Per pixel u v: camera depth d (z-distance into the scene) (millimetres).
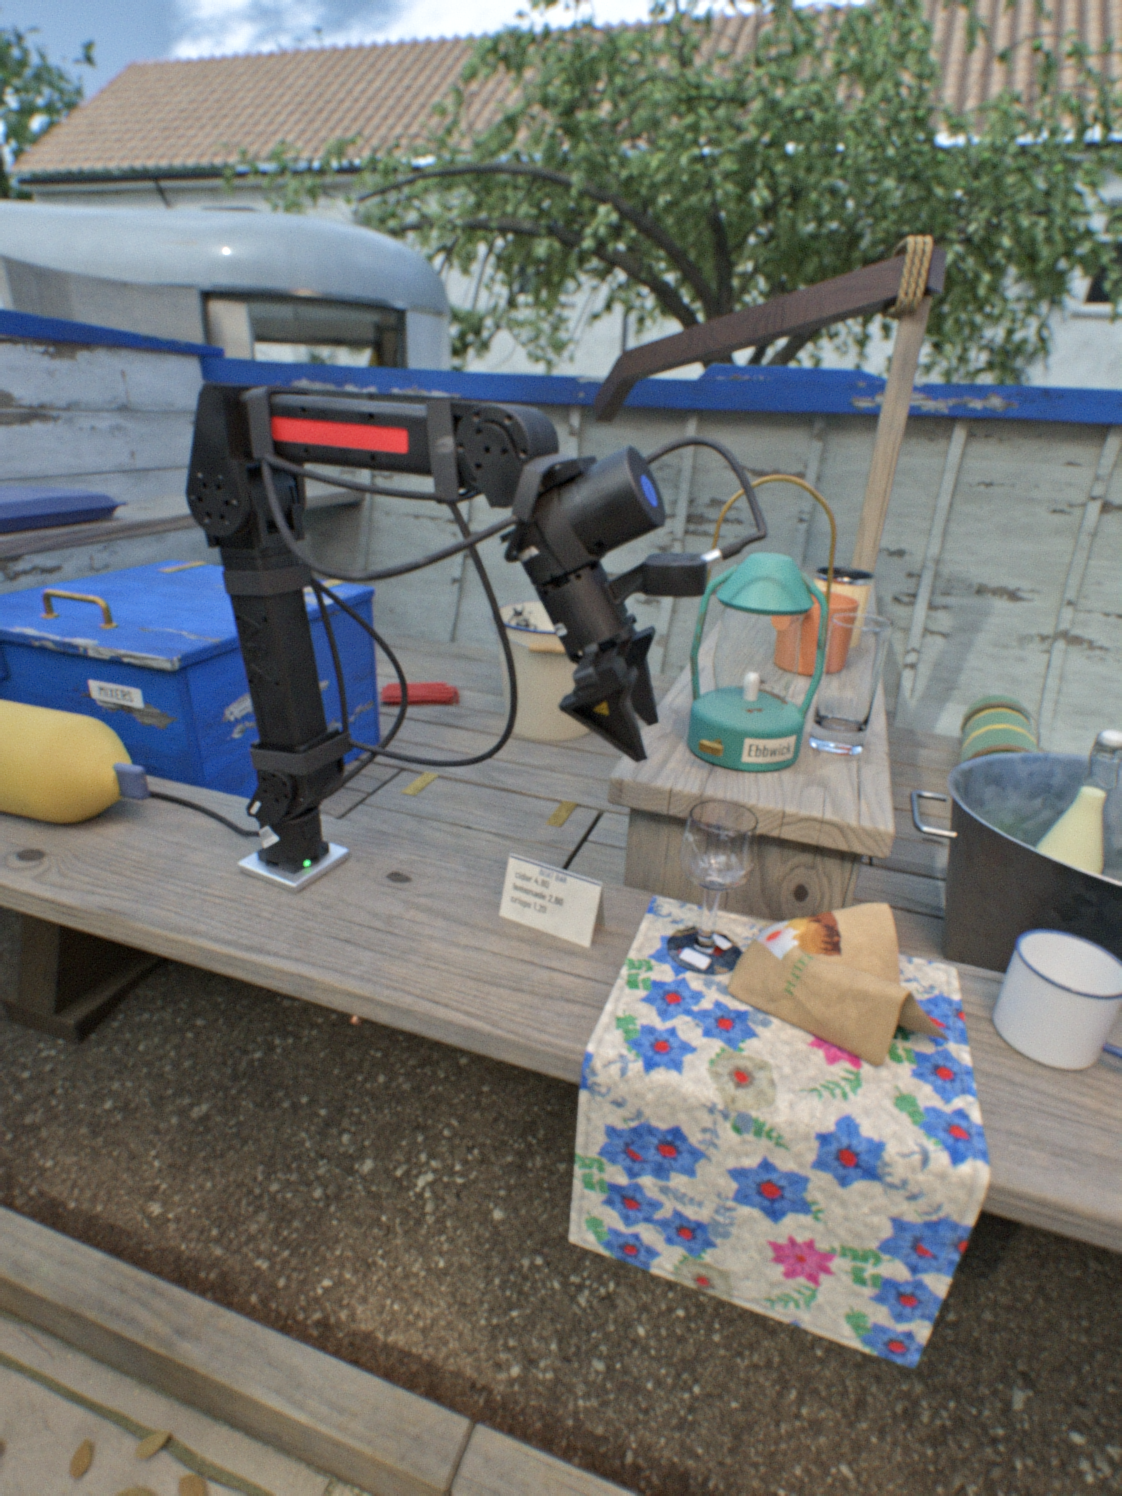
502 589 2201
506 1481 950
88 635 1052
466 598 2225
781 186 5757
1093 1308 1147
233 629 1113
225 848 850
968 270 7005
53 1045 1550
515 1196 1299
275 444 614
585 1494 942
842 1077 594
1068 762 1028
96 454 1958
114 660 1019
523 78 6266
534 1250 1240
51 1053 1537
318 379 2140
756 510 570
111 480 2011
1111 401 1626
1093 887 764
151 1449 1037
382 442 585
